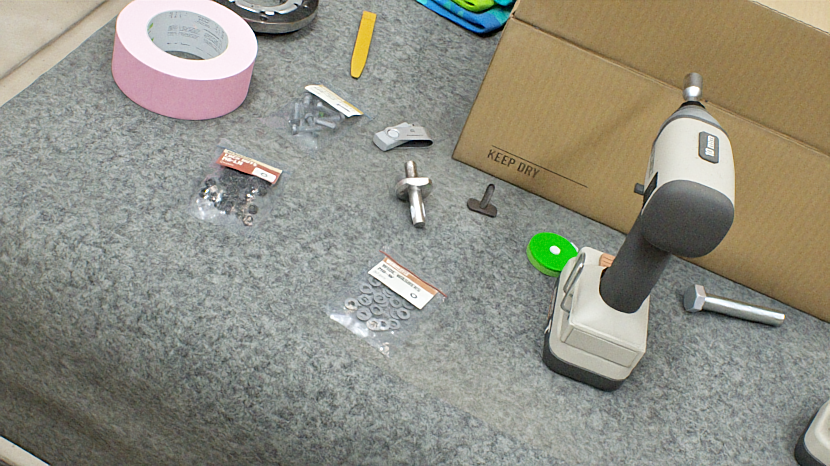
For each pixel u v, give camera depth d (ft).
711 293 3.442
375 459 2.747
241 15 3.603
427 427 2.739
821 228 3.290
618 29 3.061
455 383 2.870
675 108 3.180
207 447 2.941
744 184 3.272
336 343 2.846
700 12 2.938
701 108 2.785
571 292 2.987
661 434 2.959
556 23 3.114
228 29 3.394
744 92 3.074
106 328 2.809
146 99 3.238
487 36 4.116
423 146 3.528
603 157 3.359
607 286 2.852
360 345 2.865
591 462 2.819
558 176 3.452
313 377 2.751
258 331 2.788
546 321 3.134
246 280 2.906
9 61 7.149
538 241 3.316
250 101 3.434
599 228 3.505
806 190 3.224
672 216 2.504
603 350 2.901
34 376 3.037
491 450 2.743
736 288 3.497
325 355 2.797
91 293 2.790
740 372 3.225
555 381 2.980
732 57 3.005
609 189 3.427
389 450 2.733
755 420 3.103
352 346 2.855
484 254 3.256
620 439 2.903
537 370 2.989
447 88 3.801
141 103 3.256
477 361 2.947
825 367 3.355
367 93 3.644
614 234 3.506
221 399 2.801
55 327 2.857
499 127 3.400
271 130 3.366
